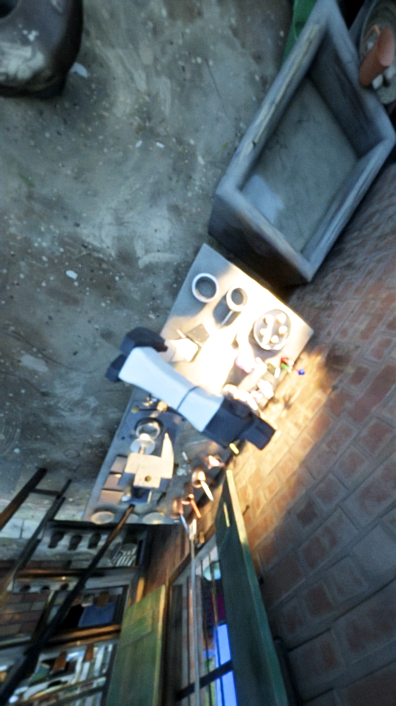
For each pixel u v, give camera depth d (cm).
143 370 28.4
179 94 89.6
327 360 76.2
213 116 97.9
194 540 95.8
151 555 153.3
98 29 71.5
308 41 59.1
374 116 79.5
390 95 90.6
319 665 36.3
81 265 109.6
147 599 102.4
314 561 48.3
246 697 37.2
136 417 77.0
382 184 91.0
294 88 67.8
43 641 26.1
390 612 32.1
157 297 130.9
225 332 75.1
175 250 122.2
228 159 109.2
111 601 248.5
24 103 74.3
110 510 97.2
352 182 95.9
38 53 50.3
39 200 91.0
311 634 40.7
